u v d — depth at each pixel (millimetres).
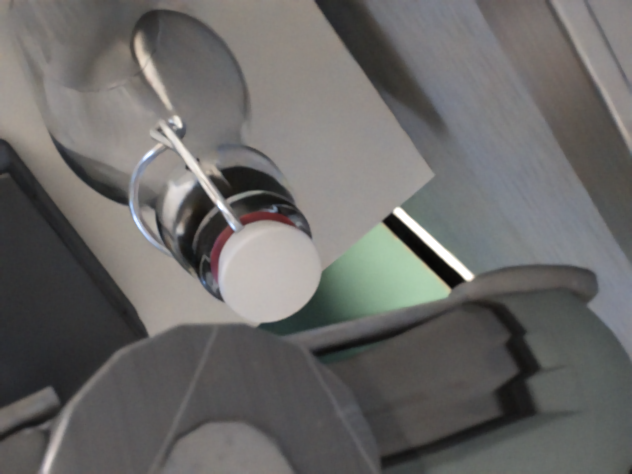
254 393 59
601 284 510
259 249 234
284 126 514
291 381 60
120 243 508
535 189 482
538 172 452
